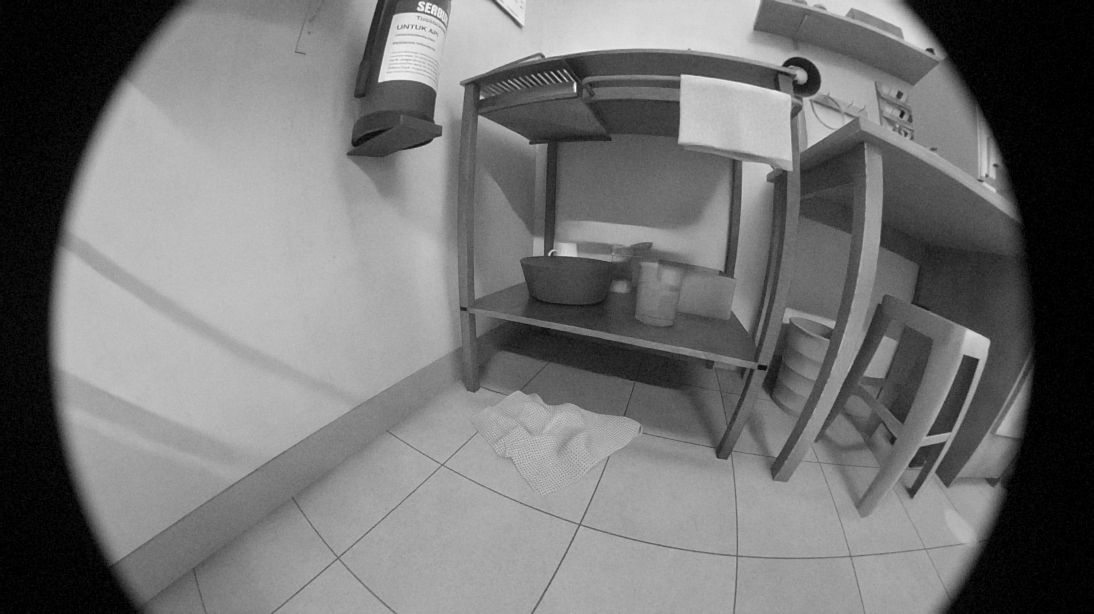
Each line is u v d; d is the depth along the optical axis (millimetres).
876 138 139
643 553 342
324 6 148
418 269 631
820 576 181
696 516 396
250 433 284
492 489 479
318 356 423
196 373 192
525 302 743
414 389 679
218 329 229
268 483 300
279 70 168
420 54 270
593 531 394
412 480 473
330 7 158
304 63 198
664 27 559
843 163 251
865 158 178
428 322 699
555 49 772
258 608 118
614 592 281
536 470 528
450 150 609
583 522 413
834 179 297
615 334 553
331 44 215
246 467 265
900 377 341
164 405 132
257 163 222
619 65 382
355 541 313
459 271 669
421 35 250
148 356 111
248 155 201
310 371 409
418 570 296
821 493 346
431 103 343
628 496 463
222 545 167
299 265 356
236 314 258
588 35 693
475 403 742
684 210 848
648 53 316
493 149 761
